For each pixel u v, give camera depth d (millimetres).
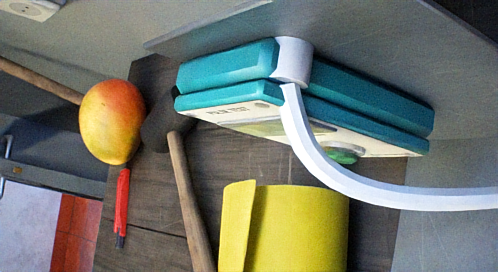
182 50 374
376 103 357
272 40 316
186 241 822
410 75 342
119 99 960
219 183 787
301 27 299
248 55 323
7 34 1097
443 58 302
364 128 353
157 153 959
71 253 3775
